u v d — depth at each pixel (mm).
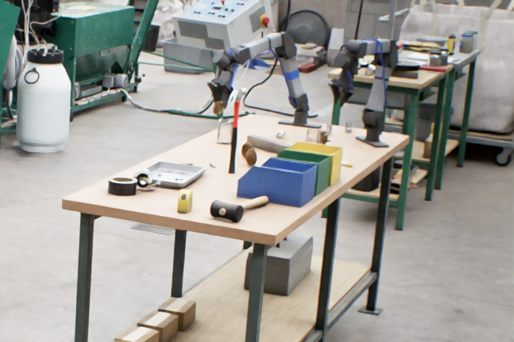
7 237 6984
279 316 5295
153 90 11809
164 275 6470
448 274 6722
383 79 5552
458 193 8500
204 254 6856
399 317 6022
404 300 6270
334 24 14334
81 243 4528
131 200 4477
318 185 4666
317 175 4633
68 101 9026
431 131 8829
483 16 10088
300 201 4490
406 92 7306
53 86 8885
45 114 8927
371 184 7605
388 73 5573
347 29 12287
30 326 5668
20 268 6466
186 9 10317
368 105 5604
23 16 9701
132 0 11782
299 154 4807
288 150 4822
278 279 5543
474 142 9376
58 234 7088
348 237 7320
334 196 4768
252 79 12740
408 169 7408
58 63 8922
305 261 5790
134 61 11615
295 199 4494
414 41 9485
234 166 4946
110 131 9892
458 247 7233
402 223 7511
